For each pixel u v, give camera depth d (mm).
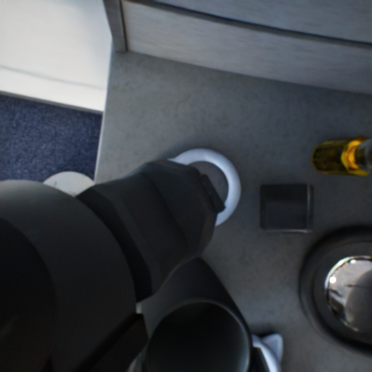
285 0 215
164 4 251
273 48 286
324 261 387
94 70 586
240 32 265
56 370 83
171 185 169
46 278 56
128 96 350
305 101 373
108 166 352
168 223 162
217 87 360
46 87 828
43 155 1109
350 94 378
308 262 374
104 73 593
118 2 246
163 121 356
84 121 1116
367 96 380
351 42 270
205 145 363
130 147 353
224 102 362
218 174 366
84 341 92
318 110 375
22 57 596
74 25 406
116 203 136
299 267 385
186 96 357
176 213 170
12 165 1100
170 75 353
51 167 1114
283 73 343
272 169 373
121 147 352
